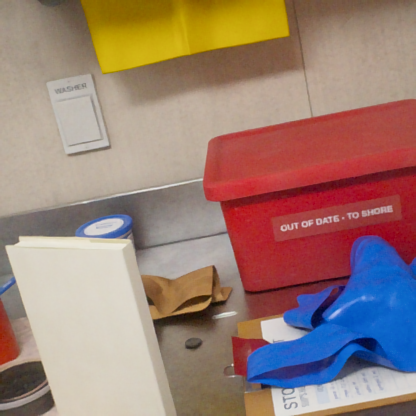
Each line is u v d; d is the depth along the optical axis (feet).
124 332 2.638
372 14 4.042
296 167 3.382
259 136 4.005
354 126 3.820
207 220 4.356
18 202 4.423
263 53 4.119
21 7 4.060
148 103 4.219
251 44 4.104
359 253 3.275
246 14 3.780
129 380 2.719
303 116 4.229
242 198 3.446
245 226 3.497
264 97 4.198
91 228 4.074
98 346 2.724
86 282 2.625
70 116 4.185
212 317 3.484
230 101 4.208
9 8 4.063
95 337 2.713
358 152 3.439
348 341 2.782
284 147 3.737
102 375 2.773
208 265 4.022
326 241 3.516
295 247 3.531
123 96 4.209
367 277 3.071
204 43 3.802
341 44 4.097
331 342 2.851
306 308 3.212
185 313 3.582
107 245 2.599
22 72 4.174
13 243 4.423
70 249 2.599
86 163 4.339
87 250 2.565
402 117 3.794
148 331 2.635
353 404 2.680
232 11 3.780
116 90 4.198
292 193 3.431
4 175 4.370
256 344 3.102
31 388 3.018
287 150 3.683
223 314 3.491
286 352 2.884
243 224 3.494
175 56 3.853
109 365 2.736
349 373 2.851
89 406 2.874
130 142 4.294
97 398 2.835
